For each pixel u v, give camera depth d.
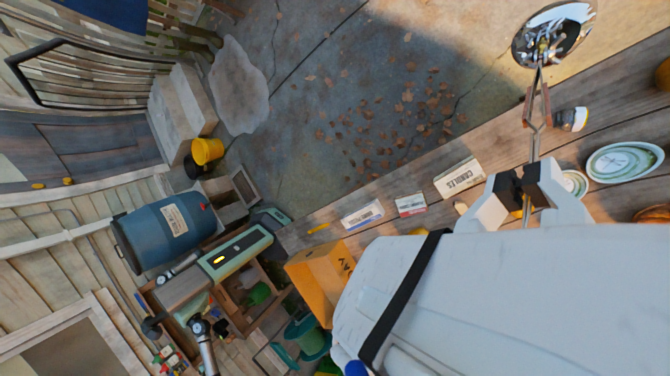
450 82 1.087
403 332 0.078
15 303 1.111
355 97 1.379
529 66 0.164
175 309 1.050
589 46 0.738
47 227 1.276
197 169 2.187
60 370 1.332
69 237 1.274
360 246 0.775
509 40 0.861
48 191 1.327
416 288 0.087
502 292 0.054
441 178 0.528
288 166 1.842
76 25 1.314
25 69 1.452
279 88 1.625
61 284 1.226
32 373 1.132
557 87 0.364
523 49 0.156
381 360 0.073
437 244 0.094
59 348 1.355
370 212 0.664
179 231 1.604
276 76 1.600
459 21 0.940
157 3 1.432
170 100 1.970
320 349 1.836
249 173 2.105
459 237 0.086
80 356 1.397
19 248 1.131
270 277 2.586
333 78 1.400
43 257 1.218
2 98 1.379
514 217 0.501
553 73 0.818
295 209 1.972
